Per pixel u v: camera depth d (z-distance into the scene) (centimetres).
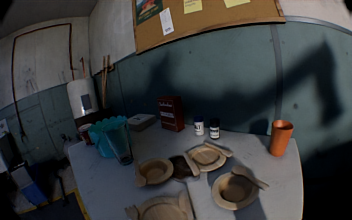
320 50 20.4
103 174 33.3
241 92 49.2
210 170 31.4
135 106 104.1
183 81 66.5
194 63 59.2
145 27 69.4
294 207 10.9
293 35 27.2
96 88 169.3
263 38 36.2
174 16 55.0
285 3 23.2
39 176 58.3
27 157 69.7
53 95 119.9
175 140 52.8
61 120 132.1
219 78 53.8
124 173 34.4
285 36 29.8
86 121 96.9
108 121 56.1
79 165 36.5
